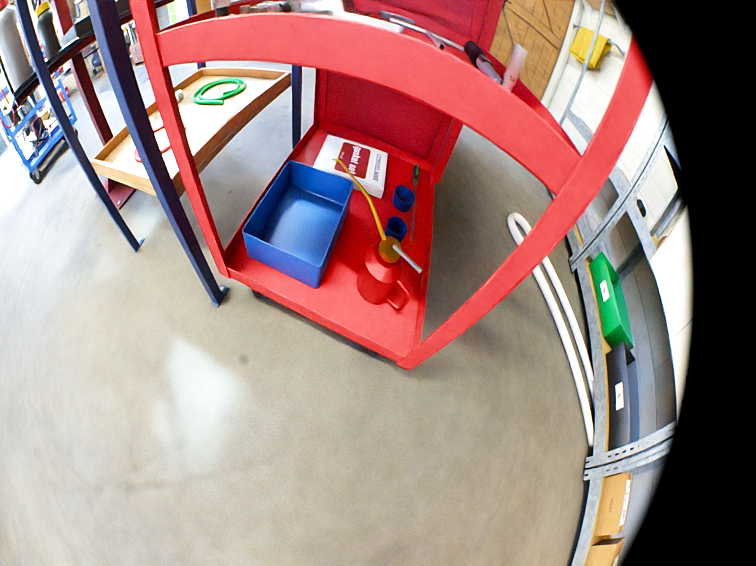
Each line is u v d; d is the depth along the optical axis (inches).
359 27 3.88
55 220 30.93
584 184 2.61
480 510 13.77
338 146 25.03
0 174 67.05
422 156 25.14
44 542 8.17
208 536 14.11
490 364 20.33
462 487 15.24
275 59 5.32
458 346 21.44
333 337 22.13
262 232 20.45
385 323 17.03
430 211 21.57
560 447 14.15
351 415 19.05
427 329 22.36
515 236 27.96
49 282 24.52
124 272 25.17
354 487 16.36
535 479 13.51
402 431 18.22
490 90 3.30
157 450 17.03
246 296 23.90
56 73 29.10
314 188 22.12
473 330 22.15
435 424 18.25
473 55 8.34
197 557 13.04
